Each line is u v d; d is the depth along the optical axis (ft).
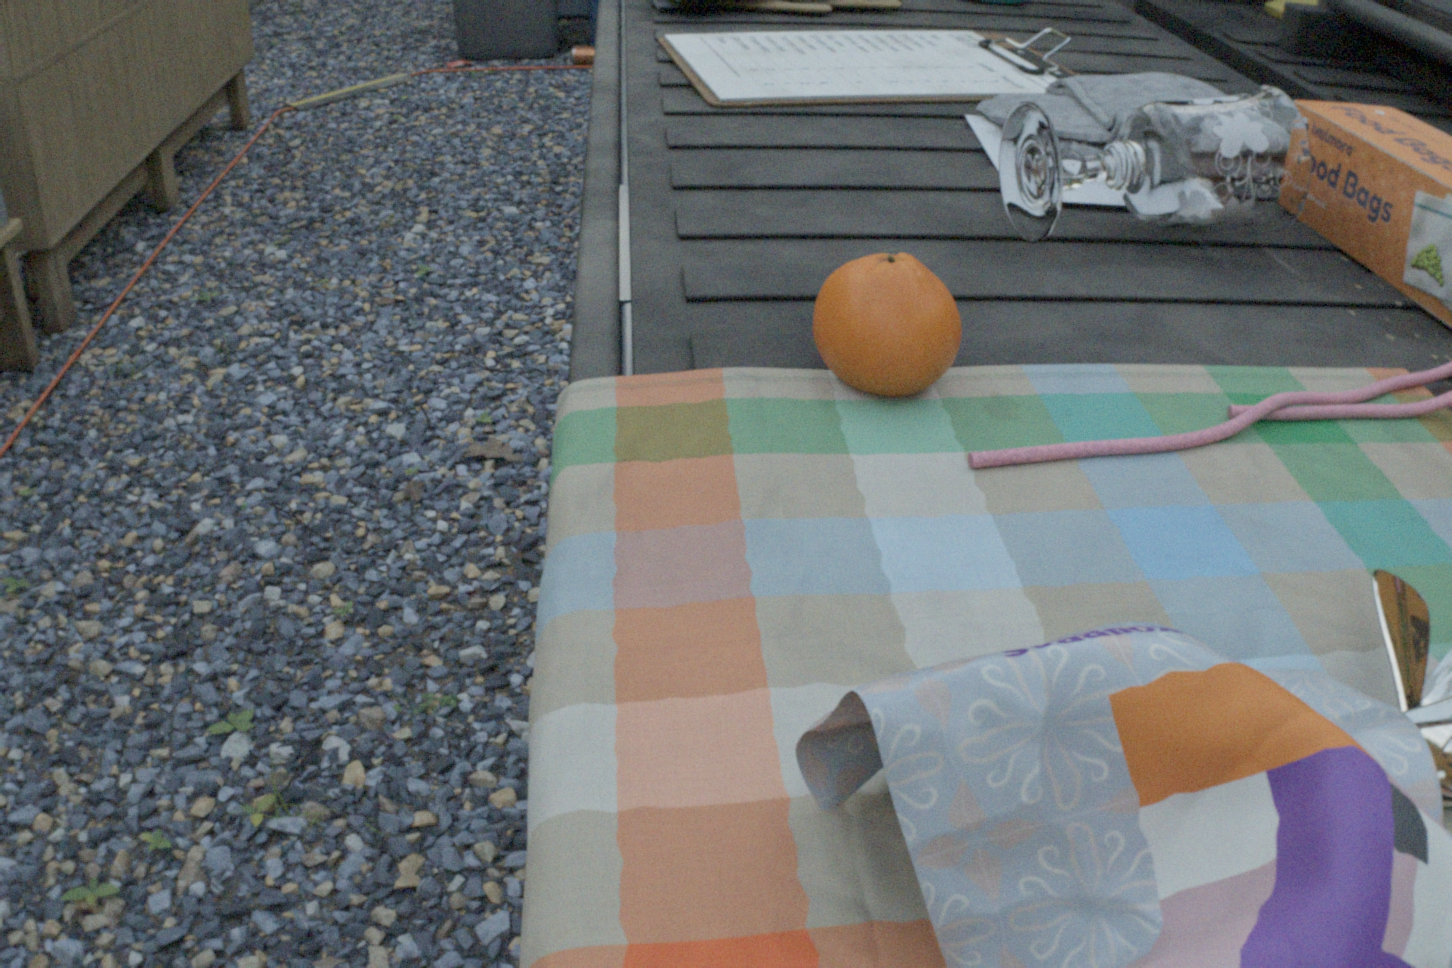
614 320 1.853
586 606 1.258
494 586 5.762
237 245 9.391
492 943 4.072
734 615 1.233
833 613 1.235
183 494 6.347
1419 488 1.466
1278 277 2.051
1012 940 0.822
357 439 6.841
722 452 1.494
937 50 3.307
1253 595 1.272
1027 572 1.301
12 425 6.927
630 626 1.229
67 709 4.929
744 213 2.201
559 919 0.927
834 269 1.991
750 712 1.115
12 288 7.217
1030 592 1.272
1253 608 1.249
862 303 1.536
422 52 14.889
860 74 3.030
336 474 6.550
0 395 7.283
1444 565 1.325
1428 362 1.793
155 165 9.814
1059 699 0.794
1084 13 4.040
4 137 7.123
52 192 7.546
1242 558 1.330
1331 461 1.516
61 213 7.702
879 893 0.941
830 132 2.650
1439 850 0.722
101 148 8.325
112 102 8.478
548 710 1.140
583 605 1.260
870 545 1.337
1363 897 0.673
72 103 7.780
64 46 7.585
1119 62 3.407
